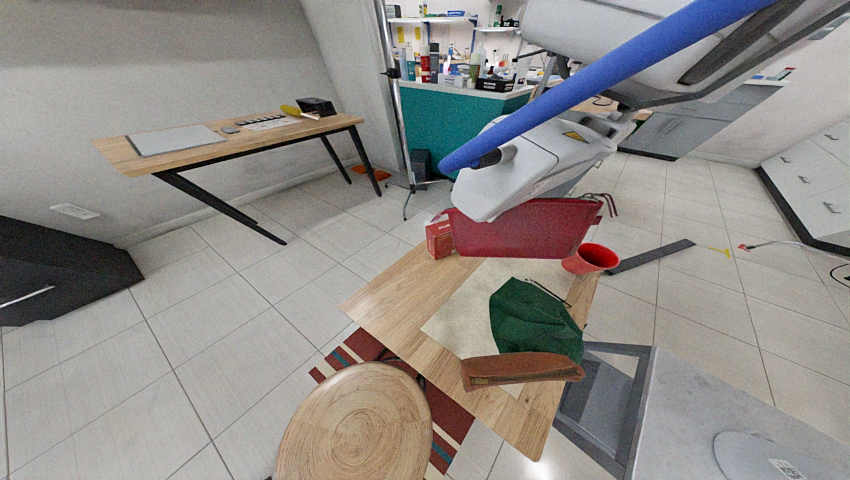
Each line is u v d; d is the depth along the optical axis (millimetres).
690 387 421
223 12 986
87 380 773
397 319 433
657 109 93
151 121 1031
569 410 605
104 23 804
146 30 874
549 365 298
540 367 293
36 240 875
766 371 836
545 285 498
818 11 55
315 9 1130
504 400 338
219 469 620
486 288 489
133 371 796
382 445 358
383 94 1372
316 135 1011
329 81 1497
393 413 389
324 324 940
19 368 796
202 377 786
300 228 1411
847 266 1253
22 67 747
